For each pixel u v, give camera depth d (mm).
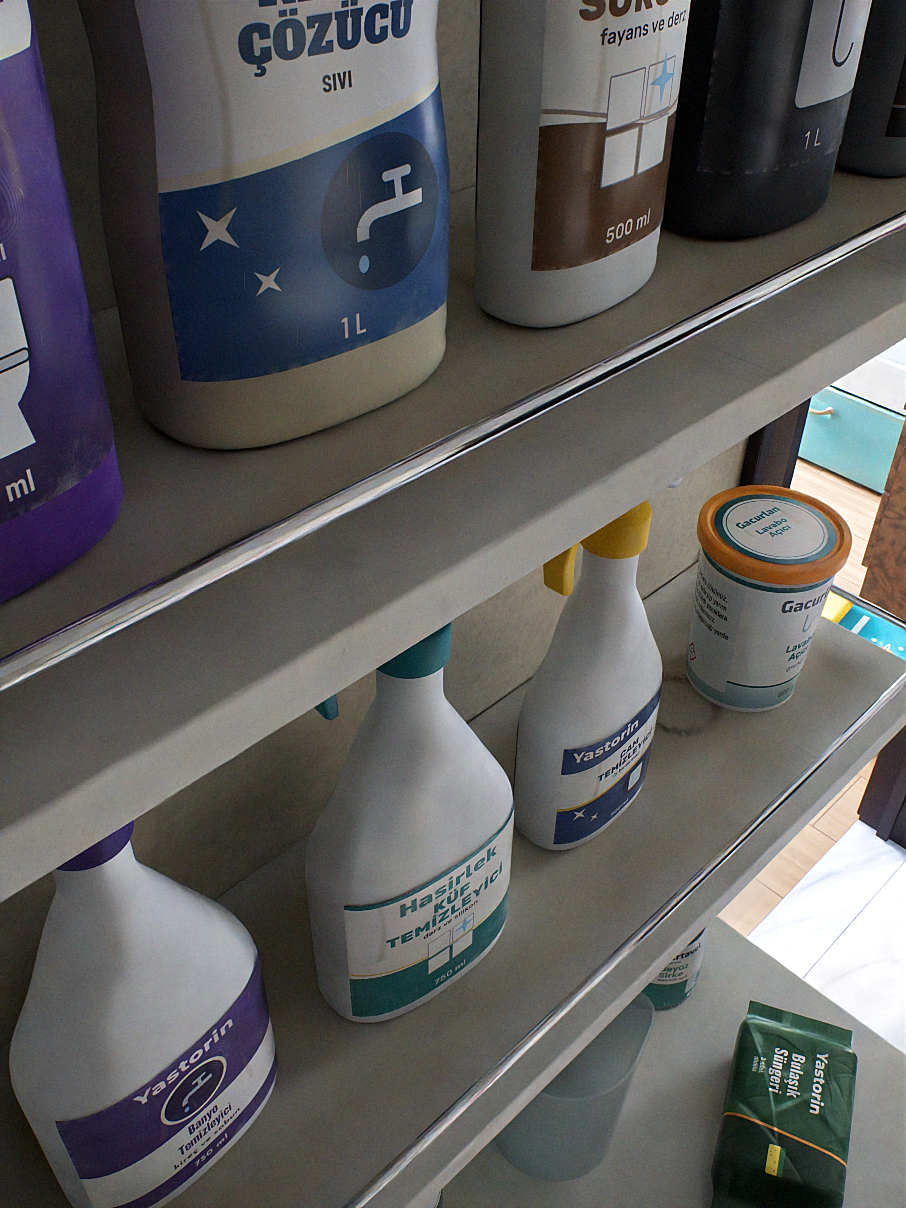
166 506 299
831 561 643
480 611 660
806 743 699
